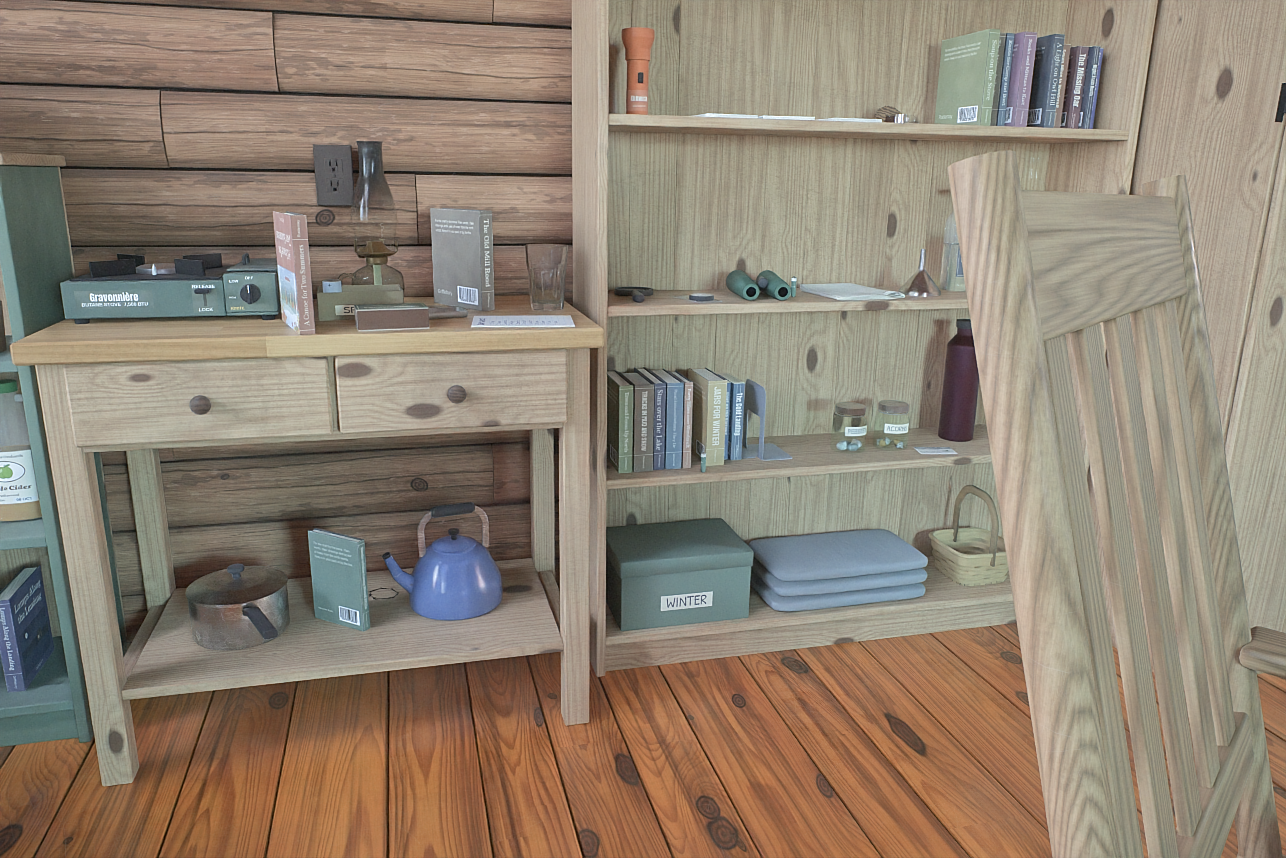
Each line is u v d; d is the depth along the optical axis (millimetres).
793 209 2134
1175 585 751
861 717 1891
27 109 1752
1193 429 857
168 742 1774
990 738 1826
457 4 1900
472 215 1769
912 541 2455
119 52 1767
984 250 504
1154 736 650
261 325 1599
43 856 1475
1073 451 573
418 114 1930
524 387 1624
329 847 1504
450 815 1584
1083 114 2047
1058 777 525
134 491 1909
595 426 1896
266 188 1893
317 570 1855
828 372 2264
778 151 2090
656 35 1959
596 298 1821
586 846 1515
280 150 1882
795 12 2019
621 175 2016
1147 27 1956
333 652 1755
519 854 1495
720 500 2281
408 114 1925
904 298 2019
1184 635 754
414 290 2016
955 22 2116
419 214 1973
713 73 2009
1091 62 2016
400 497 2132
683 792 1652
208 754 1739
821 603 2147
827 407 2288
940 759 1758
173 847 1499
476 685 1989
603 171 1750
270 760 1724
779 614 2135
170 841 1512
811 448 2170
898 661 2114
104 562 1564
